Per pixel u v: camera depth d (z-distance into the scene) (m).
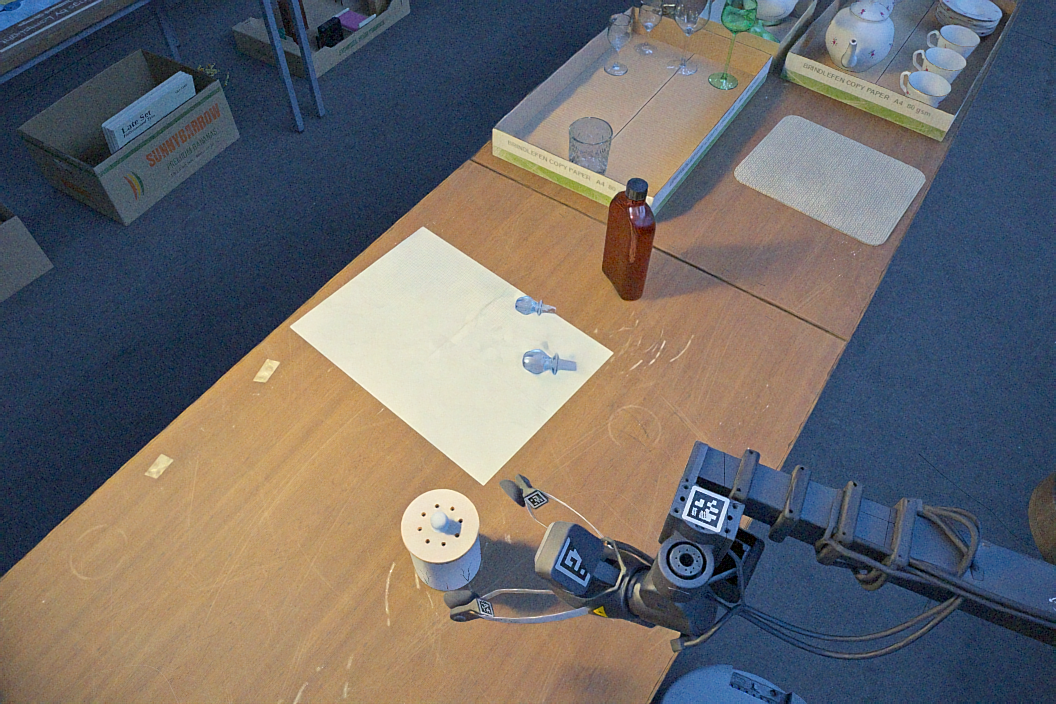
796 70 1.555
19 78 2.806
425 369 1.128
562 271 1.249
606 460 1.040
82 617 0.901
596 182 1.314
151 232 2.303
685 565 0.586
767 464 1.037
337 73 2.810
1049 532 0.582
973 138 2.619
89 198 2.316
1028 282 2.208
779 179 1.385
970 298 2.167
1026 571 0.543
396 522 0.983
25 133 2.225
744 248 1.284
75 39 1.778
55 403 1.927
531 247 1.281
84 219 2.337
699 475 0.599
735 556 0.598
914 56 1.559
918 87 1.512
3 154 2.532
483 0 3.134
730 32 1.588
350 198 2.396
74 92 2.361
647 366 1.135
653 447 1.052
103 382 1.968
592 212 1.333
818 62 1.514
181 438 1.054
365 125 2.621
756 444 1.056
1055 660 1.555
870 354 2.042
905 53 1.647
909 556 0.545
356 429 1.066
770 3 1.649
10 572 0.933
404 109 2.677
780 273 1.250
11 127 2.623
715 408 1.091
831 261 1.268
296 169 2.480
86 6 1.752
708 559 0.566
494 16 3.057
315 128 2.610
